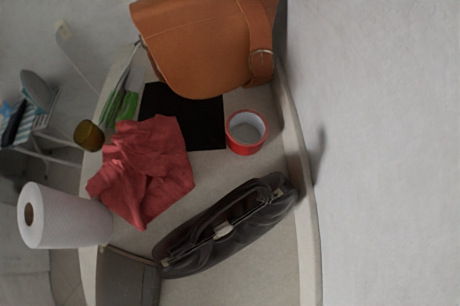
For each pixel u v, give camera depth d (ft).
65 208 0.777
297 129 1.274
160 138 1.537
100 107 1.692
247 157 1.507
